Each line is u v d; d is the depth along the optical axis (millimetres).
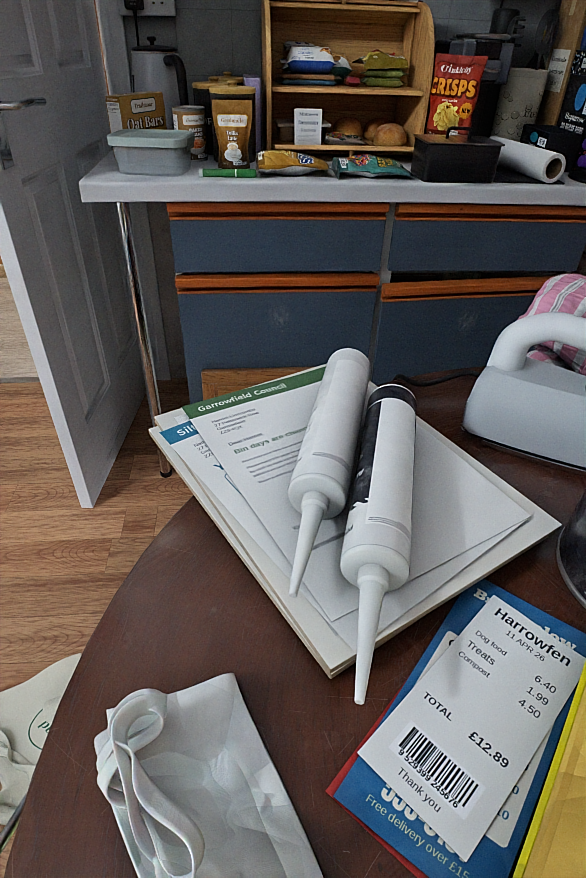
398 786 308
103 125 1434
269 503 452
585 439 523
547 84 1352
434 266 1248
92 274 1417
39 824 291
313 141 1216
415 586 392
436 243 1212
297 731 336
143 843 260
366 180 1105
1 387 1986
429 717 339
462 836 288
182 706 325
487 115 1451
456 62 1134
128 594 415
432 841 287
